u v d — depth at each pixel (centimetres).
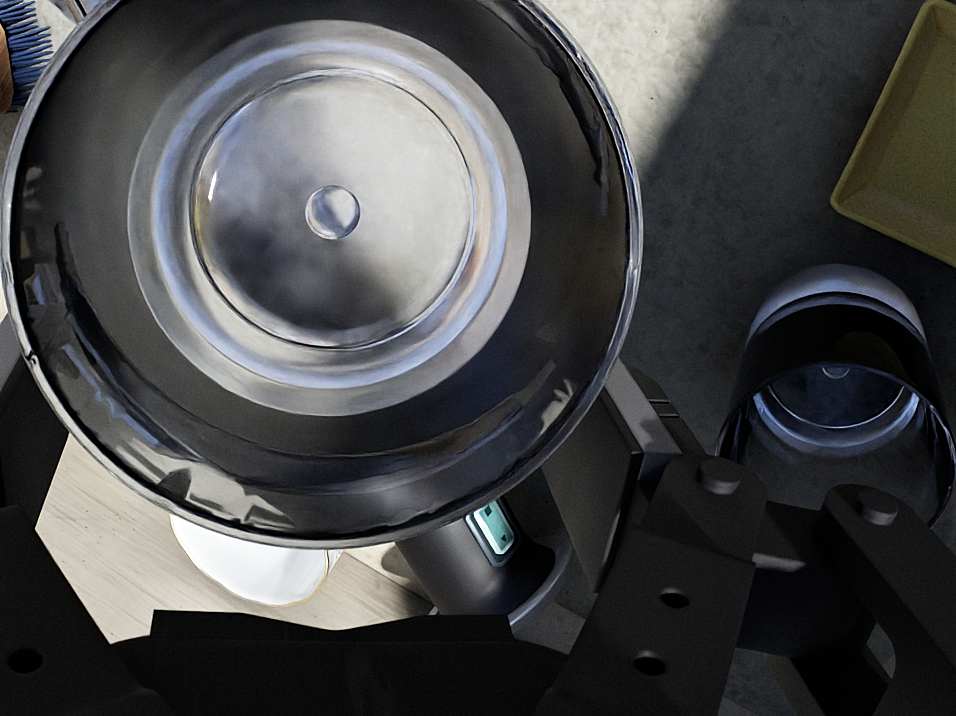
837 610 10.3
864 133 31.7
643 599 7.7
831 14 32.1
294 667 7.3
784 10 32.7
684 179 36.8
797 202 35.5
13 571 6.9
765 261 37.0
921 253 34.6
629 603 7.6
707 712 6.6
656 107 35.9
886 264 35.3
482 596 40.9
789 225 36.0
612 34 35.3
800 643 10.6
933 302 35.2
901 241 32.8
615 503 11.5
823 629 10.4
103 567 45.0
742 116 34.9
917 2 30.8
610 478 11.7
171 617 7.7
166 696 6.8
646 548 8.4
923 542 9.9
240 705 6.8
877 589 9.3
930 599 8.9
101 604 43.3
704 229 37.4
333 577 50.6
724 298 38.3
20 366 10.9
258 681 7.1
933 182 32.8
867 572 9.5
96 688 6.0
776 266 36.9
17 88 44.3
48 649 6.2
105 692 6.0
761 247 36.8
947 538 39.1
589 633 7.2
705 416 40.9
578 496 12.9
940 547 9.8
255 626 7.8
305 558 48.5
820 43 32.7
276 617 46.9
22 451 10.8
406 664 7.5
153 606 44.4
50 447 12.3
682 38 34.4
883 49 32.0
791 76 33.6
